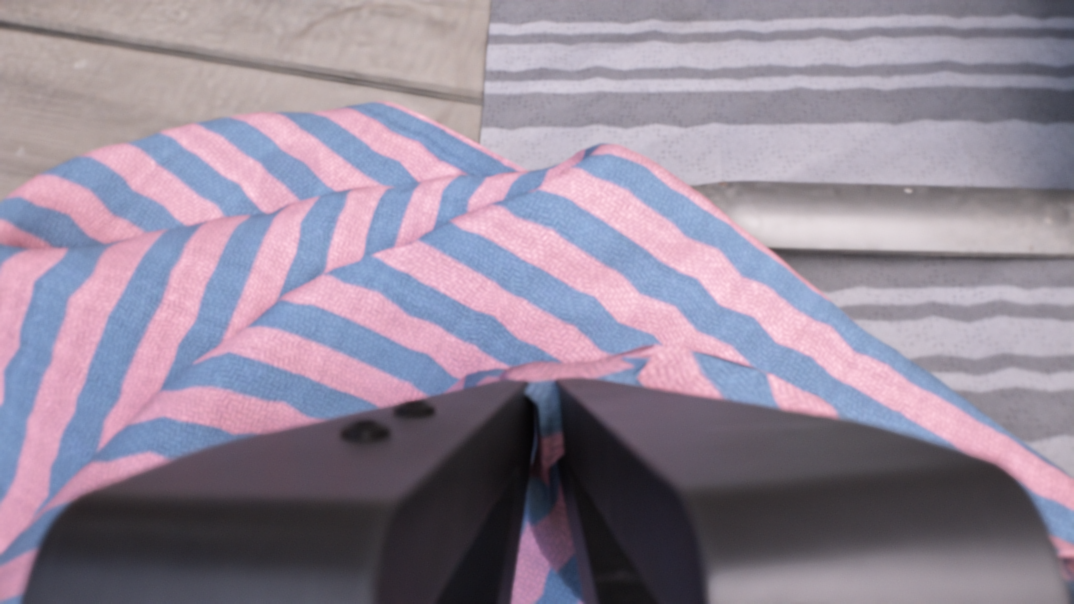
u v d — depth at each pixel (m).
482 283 0.180
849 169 0.226
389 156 0.218
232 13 0.267
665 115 0.238
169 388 0.170
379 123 0.221
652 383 0.119
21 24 0.274
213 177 0.205
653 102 0.241
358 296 0.180
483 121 0.241
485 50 0.254
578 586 0.115
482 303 0.181
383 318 0.182
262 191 0.208
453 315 0.182
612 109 0.240
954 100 0.235
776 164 0.228
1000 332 0.203
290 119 0.215
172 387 0.170
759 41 0.248
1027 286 0.208
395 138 0.220
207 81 0.255
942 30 0.246
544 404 0.107
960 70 0.239
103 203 0.195
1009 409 0.195
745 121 0.236
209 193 0.205
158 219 0.202
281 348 0.175
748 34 0.249
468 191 0.203
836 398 0.184
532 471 0.116
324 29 0.262
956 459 0.051
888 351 0.187
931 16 0.248
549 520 0.116
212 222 0.197
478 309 0.182
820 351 0.184
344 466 0.058
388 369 0.185
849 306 0.209
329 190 0.212
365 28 0.261
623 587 0.089
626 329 0.183
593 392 0.096
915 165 0.226
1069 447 0.190
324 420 0.078
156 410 0.167
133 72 0.258
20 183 0.242
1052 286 0.208
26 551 0.158
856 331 0.186
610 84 0.244
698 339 0.184
